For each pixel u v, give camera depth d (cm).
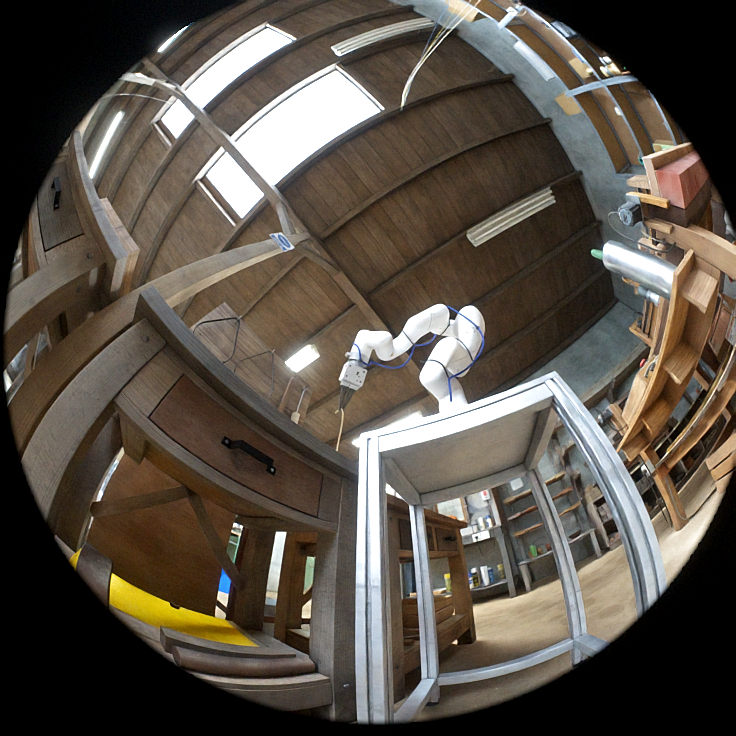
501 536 142.7
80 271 12.7
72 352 13.1
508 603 74.4
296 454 48.2
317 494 45.5
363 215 200.2
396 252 222.8
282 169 166.6
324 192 184.0
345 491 53.4
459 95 122.2
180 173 136.1
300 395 127.9
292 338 266.3
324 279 232.4
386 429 43.3
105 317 22.6
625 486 13.8
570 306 266.9
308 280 231.2
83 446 9.3
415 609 49.0
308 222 198.7
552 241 215.2
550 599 46.0
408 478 55.1
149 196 136.3
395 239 215.4
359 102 132.0
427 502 59.3
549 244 217.6
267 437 43.9
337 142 148.0
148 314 27.5
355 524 48.0
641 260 27.4
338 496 50.6
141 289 33.7
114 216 19.6
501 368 317.2
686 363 20.1
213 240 191.7
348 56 83.6
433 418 41.2
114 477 29.6
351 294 213.3
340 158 166.0
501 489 223.0
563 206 187.8
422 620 26.9
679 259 16.4
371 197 179.7
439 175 179.7
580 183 164.6
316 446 50.1
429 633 22.6
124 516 24.5
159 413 24.6
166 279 42.2
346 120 144.0
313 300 243.7
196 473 26.3
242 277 220.0
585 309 270.9
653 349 41.6
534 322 272.3
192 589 26.2
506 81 96.9
